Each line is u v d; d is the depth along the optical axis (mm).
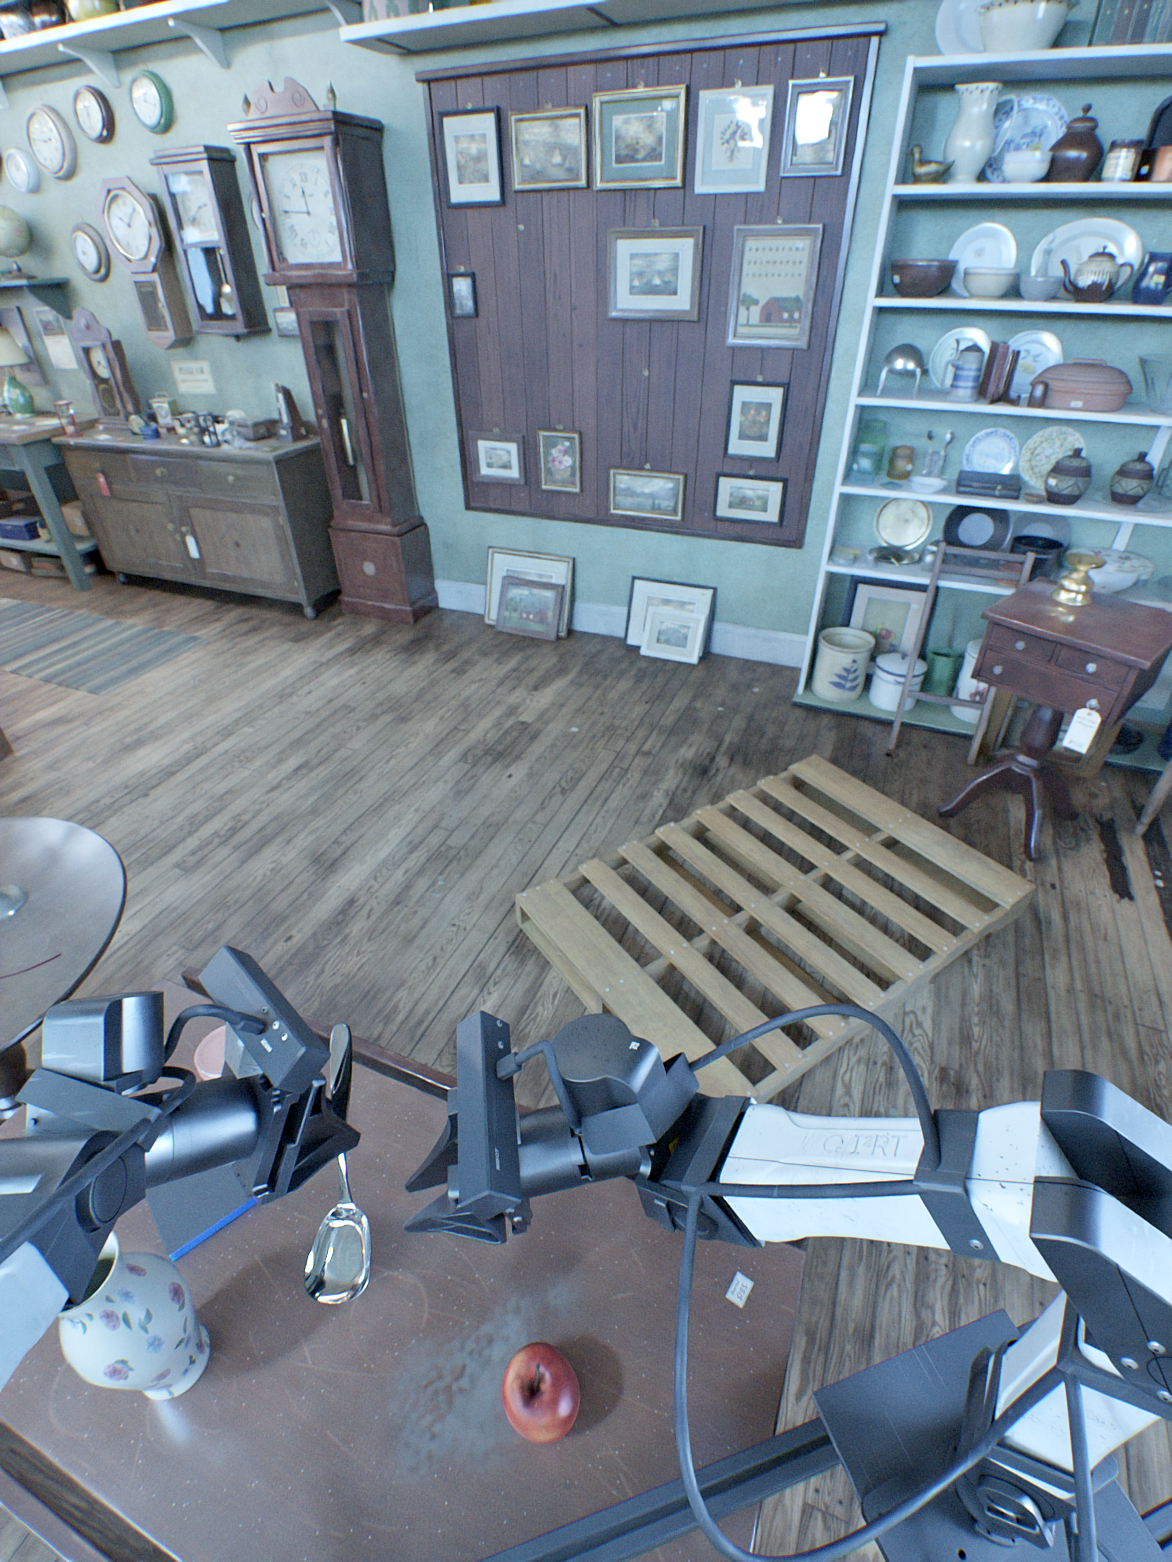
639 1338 655
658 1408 613
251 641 3589
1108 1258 284
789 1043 1608
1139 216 2072
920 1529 514
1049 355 2326
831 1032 1628
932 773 2611
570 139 2501
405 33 2325
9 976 1039
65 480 4546
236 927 2058
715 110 2303
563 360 2942
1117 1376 345
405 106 2666
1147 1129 334
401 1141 808
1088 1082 343
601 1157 500
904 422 2608
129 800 2548
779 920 1904
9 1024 972
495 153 2615
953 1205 339
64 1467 580
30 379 4158
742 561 3129
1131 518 2257
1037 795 2202
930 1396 586
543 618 3532
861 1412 579
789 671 3251
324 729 2911
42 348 4020
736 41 2174
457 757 2736
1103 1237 289
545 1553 521
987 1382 475
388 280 3001
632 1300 680
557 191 2616
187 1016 443
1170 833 2325
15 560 4465
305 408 3566
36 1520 567
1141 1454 1109
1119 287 2062
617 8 2131
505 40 2436
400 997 1858
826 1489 1091
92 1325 523
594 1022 501
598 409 2995
